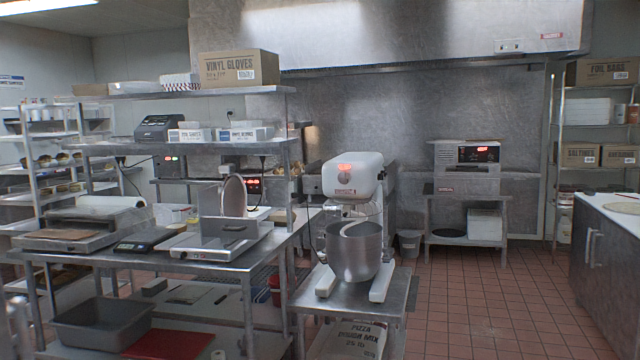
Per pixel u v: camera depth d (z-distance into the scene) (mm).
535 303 3379
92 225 2553
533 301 3414
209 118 5502
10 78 4740
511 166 4319
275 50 3897
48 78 5200
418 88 4687
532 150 4470
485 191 3973
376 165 2232
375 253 2223
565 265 4127
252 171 5203
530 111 4410
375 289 2196
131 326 2514
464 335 2953
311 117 5097
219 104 5425
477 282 3816
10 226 2860
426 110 4704
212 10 4035
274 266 4380
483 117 4550
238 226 1939
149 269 2089
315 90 5024
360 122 4939
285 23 3825
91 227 2507
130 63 5694
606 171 4317
